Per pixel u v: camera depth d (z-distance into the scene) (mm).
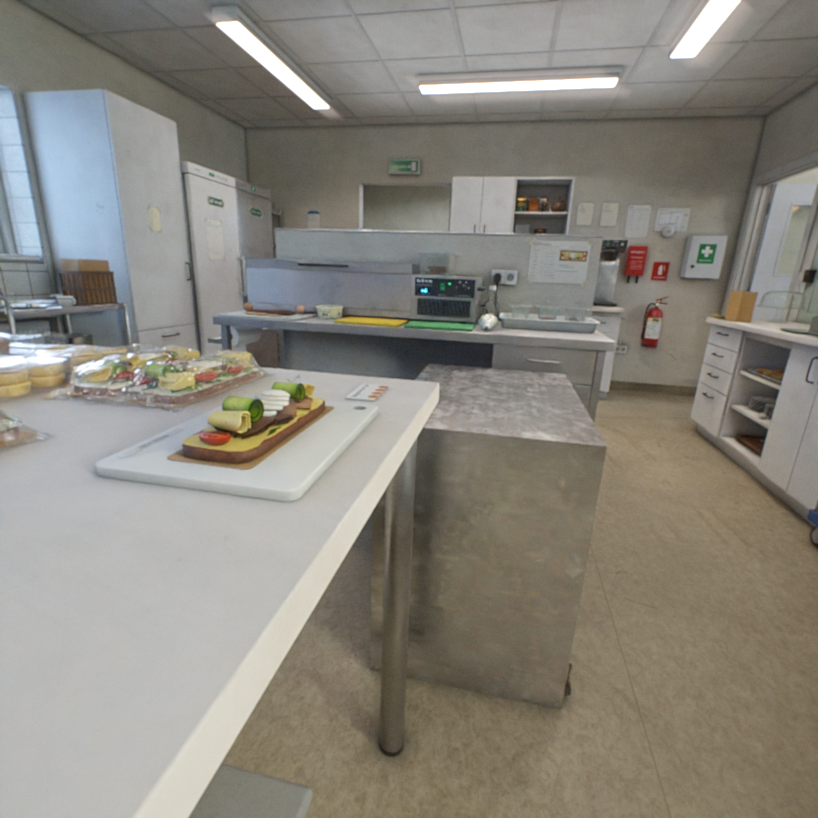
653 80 3442
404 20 2763
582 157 4435
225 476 440
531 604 1172
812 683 1359
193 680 236
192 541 355
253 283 2369
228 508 405
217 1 2643
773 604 1692
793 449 2368
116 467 449
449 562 1188
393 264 2192
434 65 3340
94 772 192
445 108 4191
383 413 697
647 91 3643
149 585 304
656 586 1767
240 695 247
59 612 278
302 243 2621
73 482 441
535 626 1188
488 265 2443
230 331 2210
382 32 2911
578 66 3265
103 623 271
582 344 1838
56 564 321
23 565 319
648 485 2648
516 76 3372
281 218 5201
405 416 687
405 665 1045
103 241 2948
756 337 2859
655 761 1119
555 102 3945
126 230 2913
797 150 3542
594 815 1001
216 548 347
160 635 264
